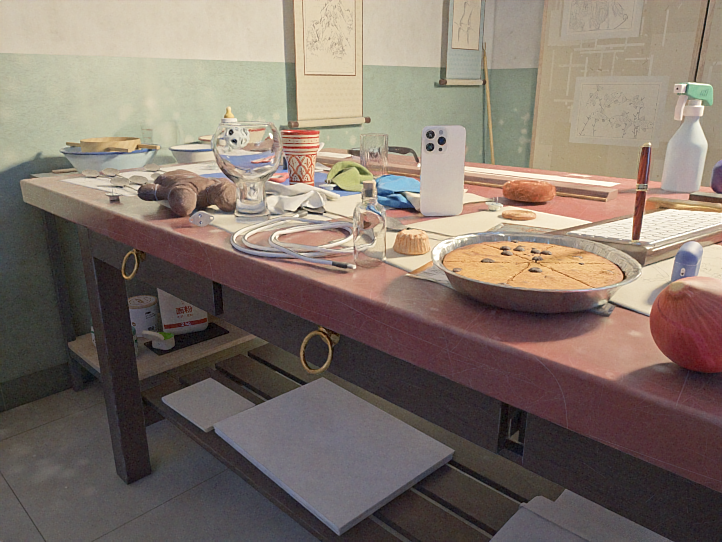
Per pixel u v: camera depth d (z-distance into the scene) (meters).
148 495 1.475
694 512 0.464
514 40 3.268
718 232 0.777
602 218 0.934
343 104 2.545
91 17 1.792
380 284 0.627
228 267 0.762
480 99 3.398
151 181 1.305
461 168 0.927
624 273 0.587
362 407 1.431
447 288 0.614
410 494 1.157
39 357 1.904
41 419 1.812
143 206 1.035
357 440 1.298
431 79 3.035
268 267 0.698
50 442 1.695
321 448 1.270
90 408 1.873
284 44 2.327
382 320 0.575
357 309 0.598
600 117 2.974
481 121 3.456
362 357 0.712
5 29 1.638
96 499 1.461
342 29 2.447
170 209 1.010
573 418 0.448
